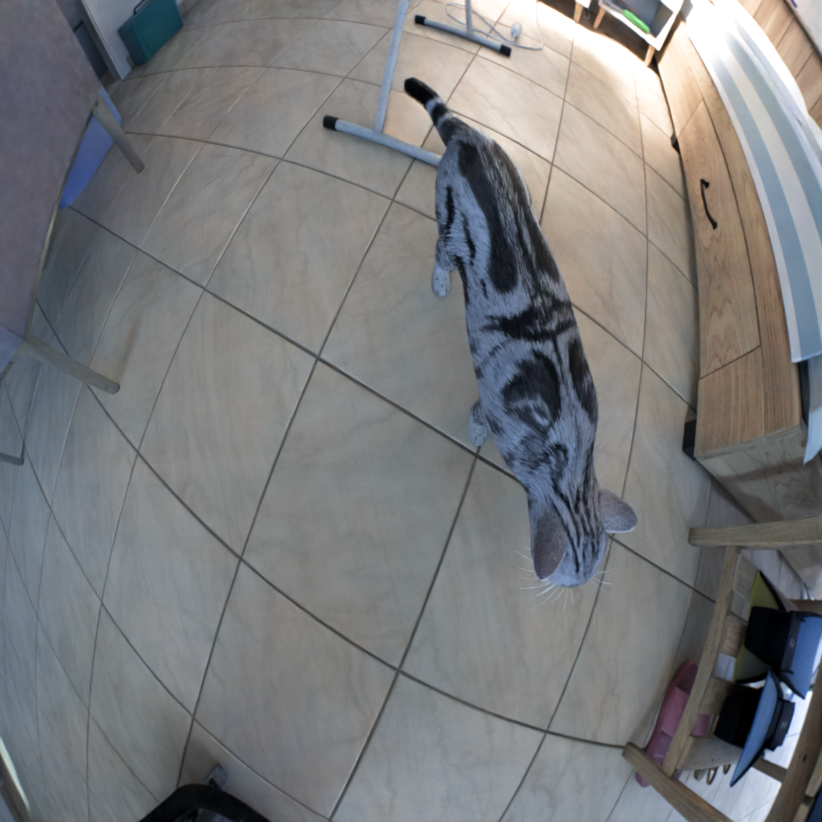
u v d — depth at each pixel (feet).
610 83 2.610
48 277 2.101
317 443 1.759
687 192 2.288
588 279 1.979
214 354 1.863
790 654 0.623
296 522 1.676
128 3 2.120
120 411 1.789
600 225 2.086
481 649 1.543
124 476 1.701
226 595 1.586
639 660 1.470
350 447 1.755
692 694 1.031
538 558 0.931
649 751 1.258
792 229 0.708
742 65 0.894
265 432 1.769
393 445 1.758
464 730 1.444
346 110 2.293
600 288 1.969
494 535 1.664
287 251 2.001
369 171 2.135
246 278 1.966
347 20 2.700
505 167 1.198
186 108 2.453
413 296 1.929
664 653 1.461
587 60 2.692
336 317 1.911
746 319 1.211
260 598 1.589
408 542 1.660
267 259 1.992
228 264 1.993
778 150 0.720
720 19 0.992
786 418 0.778
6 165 0.533
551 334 1.036
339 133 2.229
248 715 1.440
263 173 2.158
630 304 1.953
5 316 0.708
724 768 0.948
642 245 2.072
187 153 2.273
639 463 1.729
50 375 1.856
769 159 0.836
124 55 2.696
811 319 0.600
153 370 1.846
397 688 1.502
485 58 2.522
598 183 2.184
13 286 0.755
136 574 1.576
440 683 1.508
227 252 2.014
